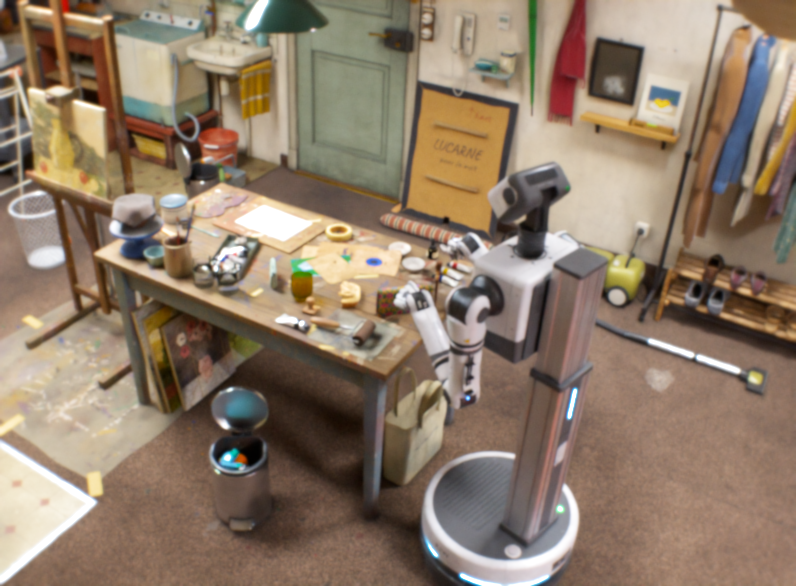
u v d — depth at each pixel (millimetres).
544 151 4431
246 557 2752
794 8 1357
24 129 5146
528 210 2042
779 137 3331
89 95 5955
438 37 4441
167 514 2896
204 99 5396
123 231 2925
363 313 2721
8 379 3486
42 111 3202
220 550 2772
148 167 5401
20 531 2781
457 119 4586
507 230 4784
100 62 5255
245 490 2761
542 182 2031
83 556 2711
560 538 2549
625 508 3004
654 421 3429
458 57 4435
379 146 5007
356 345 2551
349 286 2775
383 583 2686
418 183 4847
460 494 2697
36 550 2715
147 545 2771
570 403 2248
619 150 4198
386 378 2462
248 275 2895
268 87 5091
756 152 3371
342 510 2954
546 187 2032
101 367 3591
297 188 5207
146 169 5373
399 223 4734
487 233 4718
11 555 2689
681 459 3235
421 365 3704
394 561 2766
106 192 3170
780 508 3011
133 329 3167
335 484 3063
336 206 5012
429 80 4599
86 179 3206
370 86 4834
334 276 2908
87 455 3123
